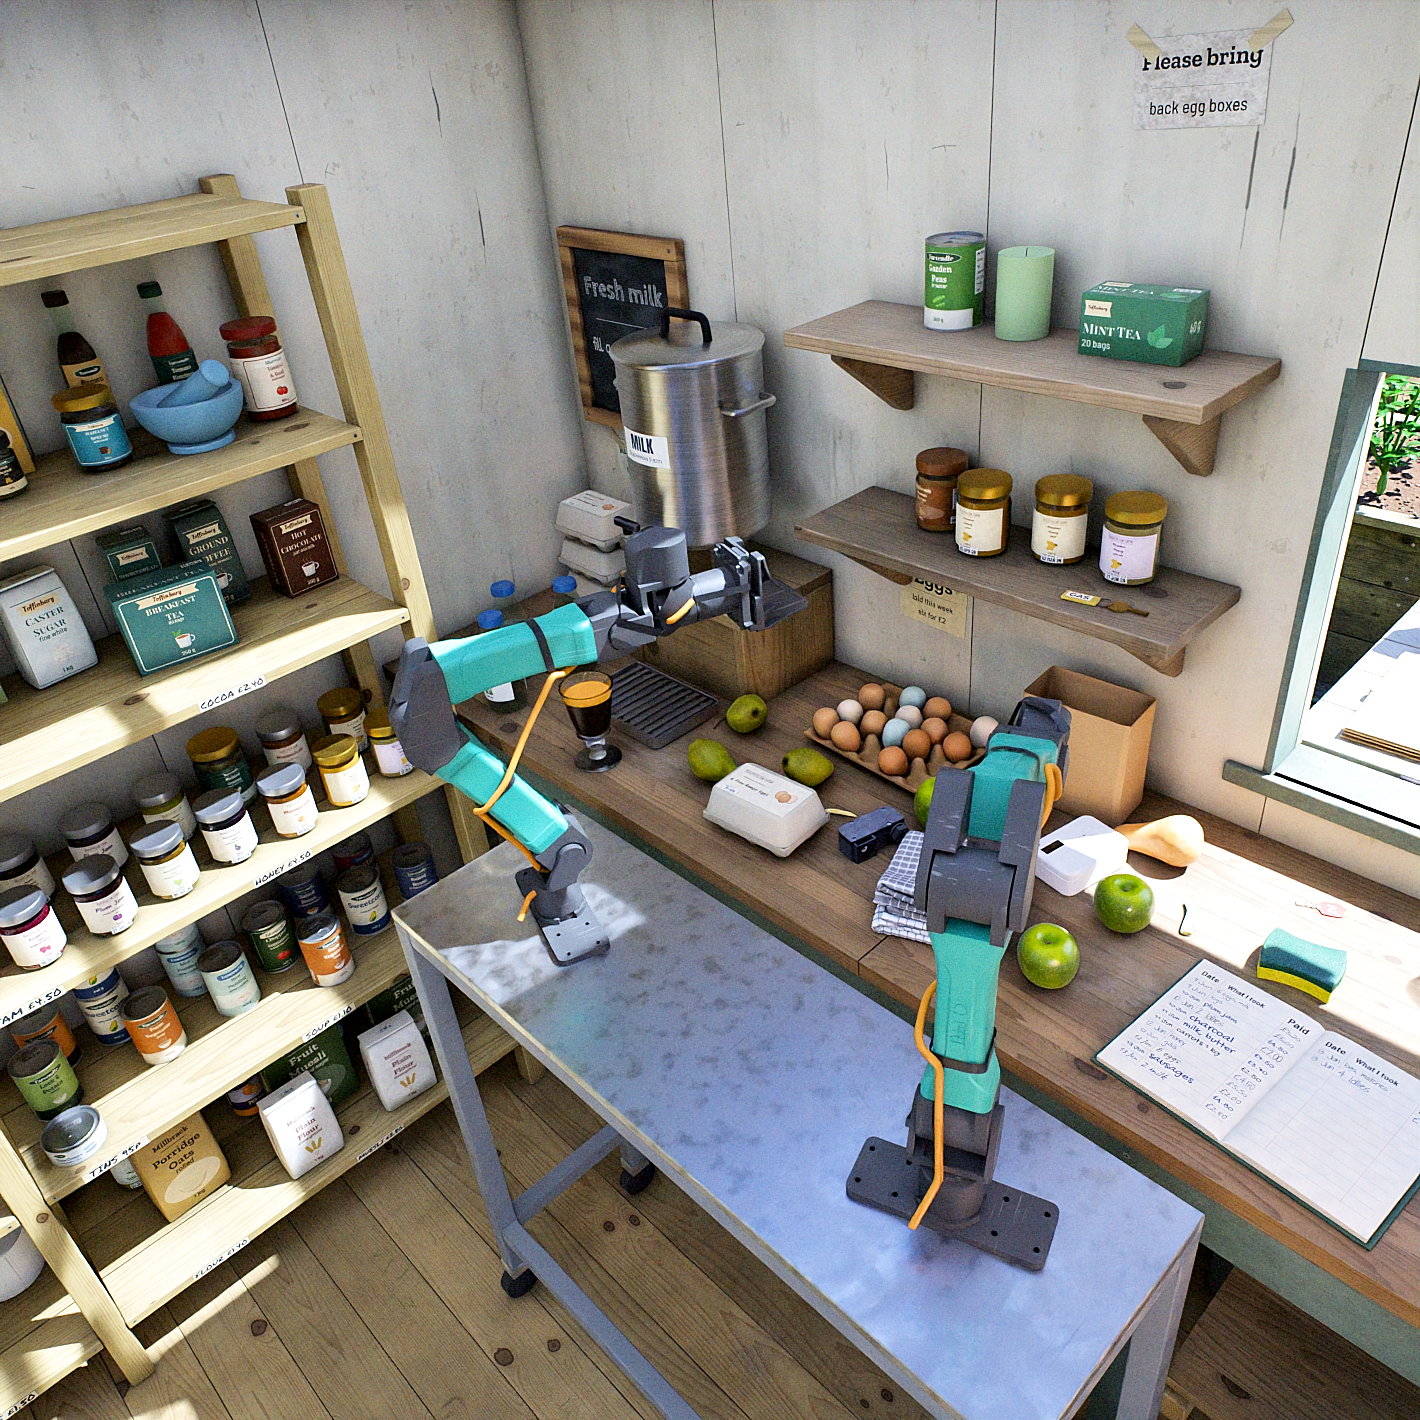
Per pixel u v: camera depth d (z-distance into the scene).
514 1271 2.006
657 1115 1.261
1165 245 1.347
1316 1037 1.296
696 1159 1.210
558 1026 1.381
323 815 1.924
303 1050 2.156
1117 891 1.434
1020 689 1.806
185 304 1.759
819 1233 1.129
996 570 1.555
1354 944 1.416
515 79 2.008
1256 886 1.515
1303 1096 1.227
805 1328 1.970
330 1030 2.187
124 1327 1.923
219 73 1.685
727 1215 1.168
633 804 1.779
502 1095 2.438
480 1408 1.904
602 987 1.428
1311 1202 1.130
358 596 1.887
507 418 2.231
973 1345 1.026
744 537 1.862
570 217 2.098
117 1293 1.964
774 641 1.947
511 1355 1.973
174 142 1.674
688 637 2.009
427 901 1.591
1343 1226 1.110
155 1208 2.099
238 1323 2.063
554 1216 2.189
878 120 1.551
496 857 1.659
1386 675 1.695
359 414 1.666
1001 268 1.419
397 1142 2.361
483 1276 2.099
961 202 1.514
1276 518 1.392
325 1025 2.000
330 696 2.045
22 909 1.618
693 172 1.833
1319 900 1.484
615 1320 2.009
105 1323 1.894
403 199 1.941
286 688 2.097
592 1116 2.374
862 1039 1.325
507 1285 2.023
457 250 2.040
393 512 1.759
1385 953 1.400
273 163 1.778
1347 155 1.176
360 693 2.165
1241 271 1.299
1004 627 1.775
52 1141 1.786
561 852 1.456
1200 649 1.545
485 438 2.212
